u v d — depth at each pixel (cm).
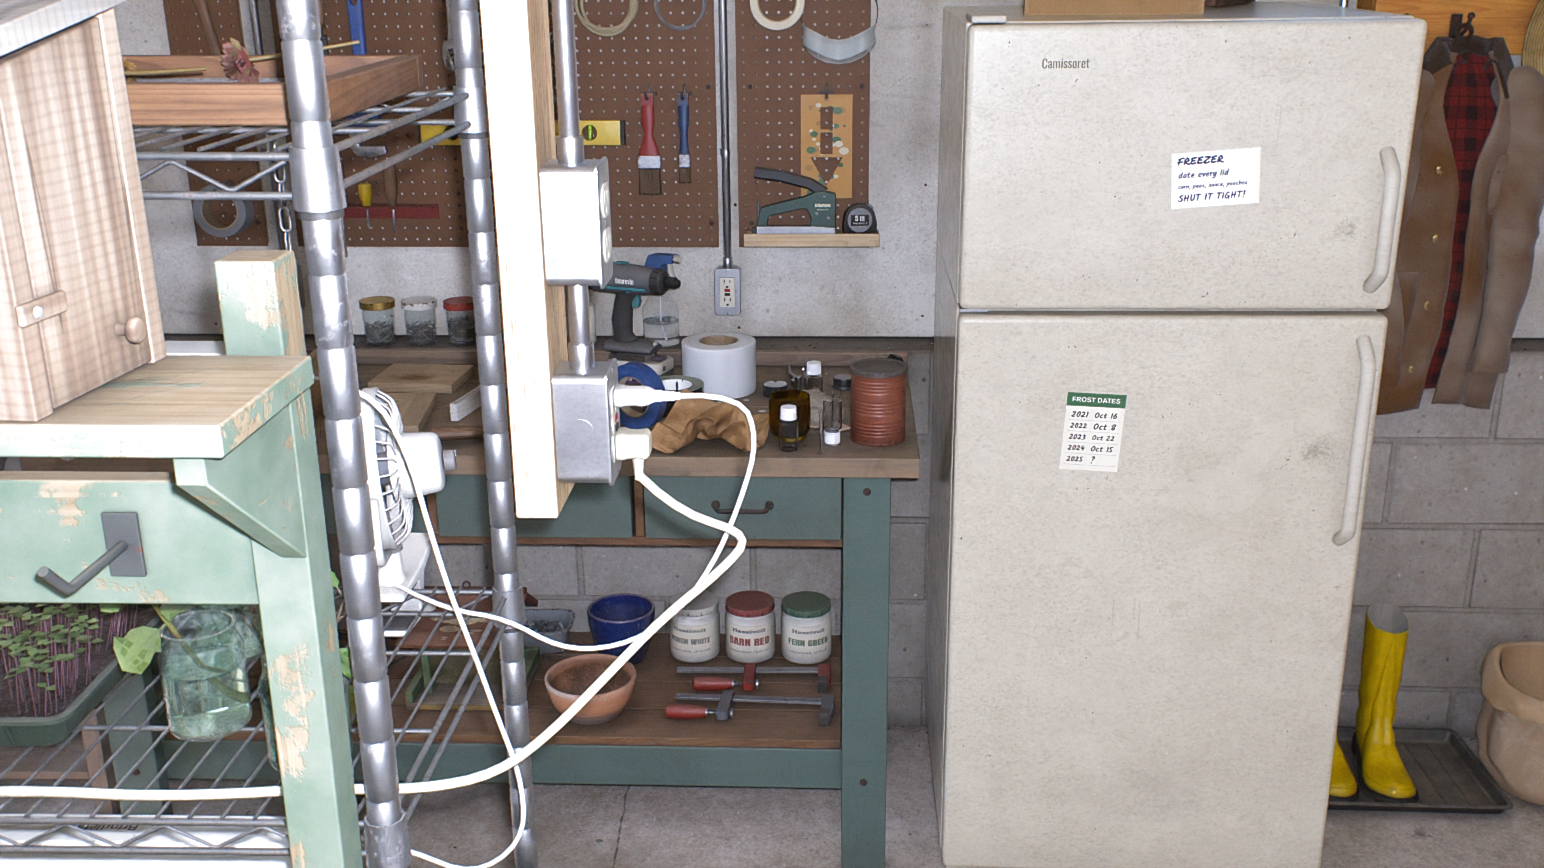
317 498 99.6
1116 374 250.0
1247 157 237.5
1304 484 254.6
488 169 139.4
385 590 150.4
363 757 110.7
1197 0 250.9
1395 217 234.8
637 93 316.3
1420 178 292.4
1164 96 235.2
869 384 268.4
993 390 251.9
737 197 324.8
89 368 85.1
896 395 269.7
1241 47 232.3
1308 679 266.3
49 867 137.0
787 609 322.8
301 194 96.7
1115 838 278.6
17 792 116.5
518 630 154.0
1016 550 261.1
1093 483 256.4
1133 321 247.0
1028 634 266.1
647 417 279.4
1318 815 274.9
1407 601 336.8
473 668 321.9
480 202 139.6
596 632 322.2
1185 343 247.7
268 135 322.3
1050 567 261.8
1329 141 236.2
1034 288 246.0
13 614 132.7
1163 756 272.6
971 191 241.4
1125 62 233.8
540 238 123.2
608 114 318.0
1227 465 254.2
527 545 343.0
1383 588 336.1
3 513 99.1
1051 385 251.1
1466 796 322.4
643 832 311.5
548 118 125.9
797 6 302.4
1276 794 274.0
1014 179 240.4
